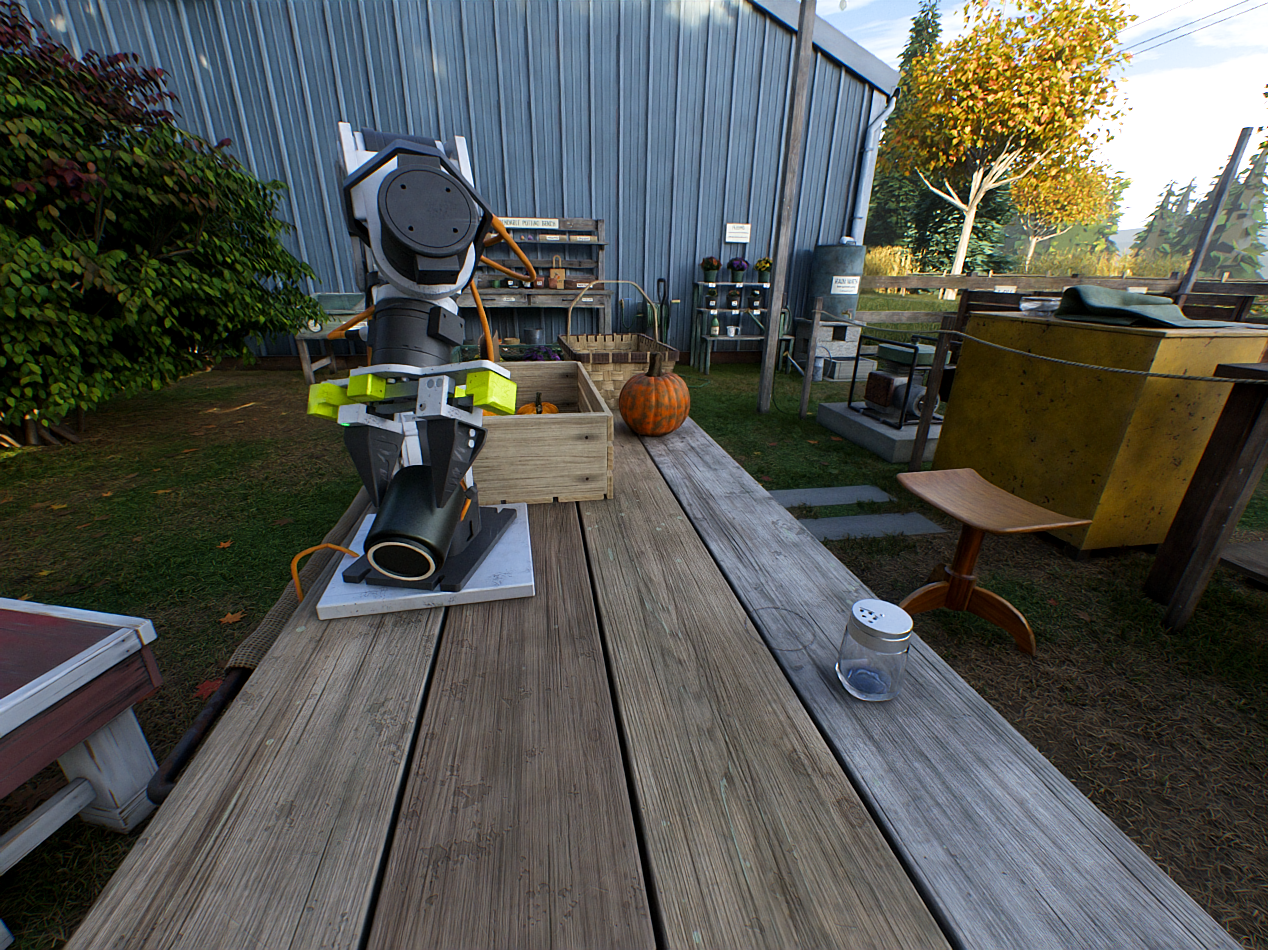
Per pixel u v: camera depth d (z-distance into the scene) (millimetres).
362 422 383
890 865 304
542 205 5698
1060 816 333
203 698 1441
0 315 2277
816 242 6332
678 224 5998
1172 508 2174
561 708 409
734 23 5379
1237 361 1948
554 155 5540
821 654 471
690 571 597
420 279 325
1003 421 2506
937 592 1749
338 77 4989
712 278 6012
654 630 499
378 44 4968
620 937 270
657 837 317
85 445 3361
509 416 715
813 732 391
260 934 269
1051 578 2062
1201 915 283
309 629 493
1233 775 1255
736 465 923
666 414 1024
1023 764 368
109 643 970
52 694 888
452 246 318
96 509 2526
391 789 344
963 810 336
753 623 521
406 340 364
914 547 2284
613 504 763
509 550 602
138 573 2001
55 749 909
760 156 5879
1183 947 269
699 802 338
